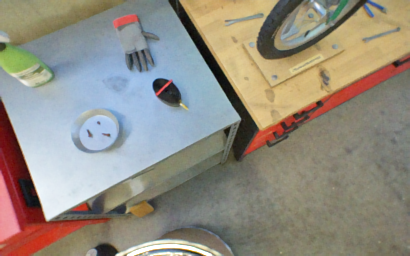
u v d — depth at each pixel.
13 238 0.924
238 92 1.011
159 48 1.034
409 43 1.043
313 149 1.786
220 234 1.641
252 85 1.000
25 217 0.891
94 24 1.065
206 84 0.991
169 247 0.794
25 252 1.370
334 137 1.809
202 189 1.716
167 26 1.061
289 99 0.983
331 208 1.682
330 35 1.036
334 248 1.619
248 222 1.660
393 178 1.733
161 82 0.963
